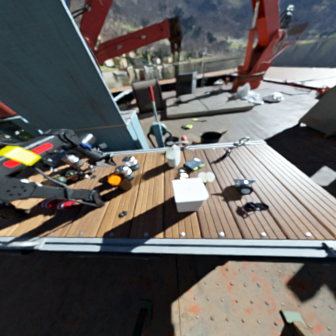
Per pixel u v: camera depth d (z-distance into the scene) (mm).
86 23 1582
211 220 454
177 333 572
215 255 779
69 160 760
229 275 701
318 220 413
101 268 801
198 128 2244
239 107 2558
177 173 670
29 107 753
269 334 540
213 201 513
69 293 726
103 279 757
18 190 263
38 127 896
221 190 558
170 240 419
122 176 541
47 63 557
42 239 471
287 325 552
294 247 371
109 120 837
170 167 716
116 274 767
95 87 648
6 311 701
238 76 3844
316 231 387
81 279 770
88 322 632
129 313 638
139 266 784
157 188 606
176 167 709
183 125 2375
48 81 623
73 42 495
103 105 739
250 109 2598
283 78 4726
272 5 2504
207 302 633
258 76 3635
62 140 366
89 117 816
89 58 541
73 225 508
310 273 667
